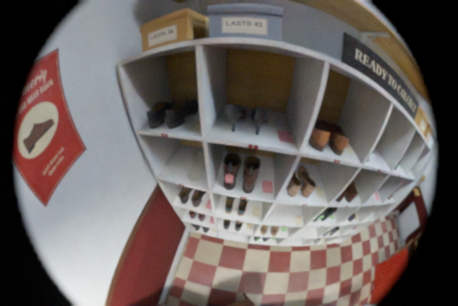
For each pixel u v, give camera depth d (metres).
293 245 1.286
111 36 0.244
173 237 1.156
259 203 1.045
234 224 1.238
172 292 0.914
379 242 0.868
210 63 0.392
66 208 0.208
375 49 0.212
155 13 0.377
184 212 1.290
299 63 0.442
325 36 0.354
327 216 0.801
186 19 0.242
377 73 0.161
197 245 1.439
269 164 0.889
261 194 0.718
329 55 0.419
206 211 0.994
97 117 0.353
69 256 0.136
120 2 0.144
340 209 0.819
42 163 0.115
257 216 0.959
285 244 1.313
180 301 0.833
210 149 0.587
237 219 0.946
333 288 0.709
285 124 0.602
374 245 0.892
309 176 0.802
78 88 0.221
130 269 0.501
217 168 0.796
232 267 1.232
